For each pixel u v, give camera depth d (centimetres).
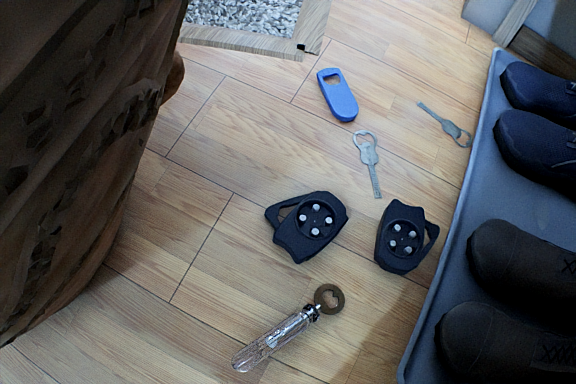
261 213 63.0
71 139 13.8
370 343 57.0
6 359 48.6
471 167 67.5
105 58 13.3
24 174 11.8
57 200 15.4
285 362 54.7
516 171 72.0
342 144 69.4
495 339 51.2
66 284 29.5
